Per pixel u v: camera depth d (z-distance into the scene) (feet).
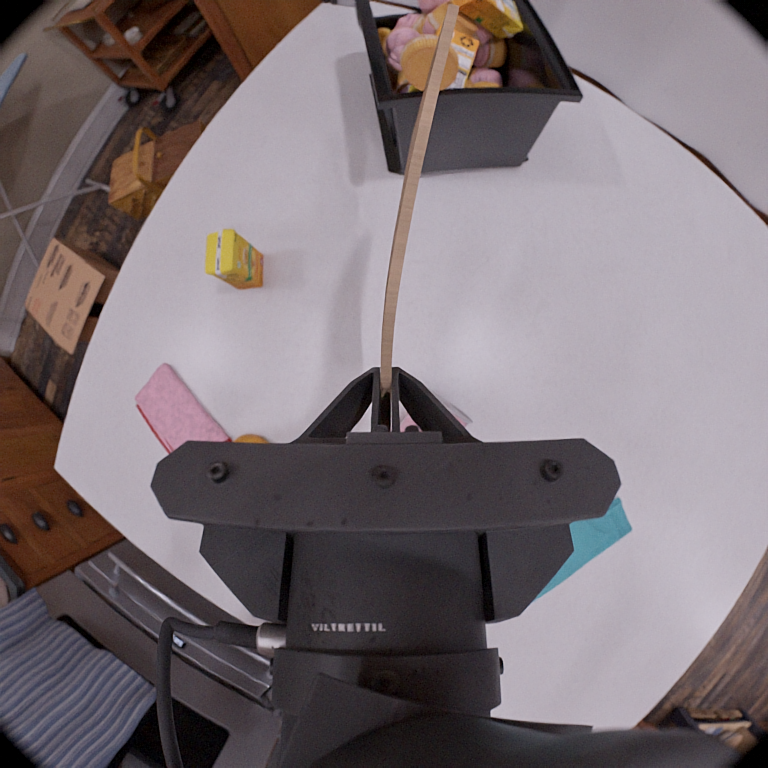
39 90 2.948
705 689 4.344
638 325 1.609
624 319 1.614
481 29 1.102
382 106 1.048
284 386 1.722
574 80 0.975
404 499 0.248
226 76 4.682
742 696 4.246
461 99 1.035
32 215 4.297
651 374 1.610
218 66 4.689
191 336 1.748
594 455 0.264
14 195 3.707
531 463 0.263
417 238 1.670
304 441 0.400
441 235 1.662
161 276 1.754
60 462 1.834
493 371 1.662
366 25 1.044
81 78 3.519
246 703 2.339
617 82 1.471
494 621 0.306
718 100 1.086
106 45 3.243
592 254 1.617
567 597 1.658
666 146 1.557
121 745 1.241
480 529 0.236
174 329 1.754
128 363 1.777
